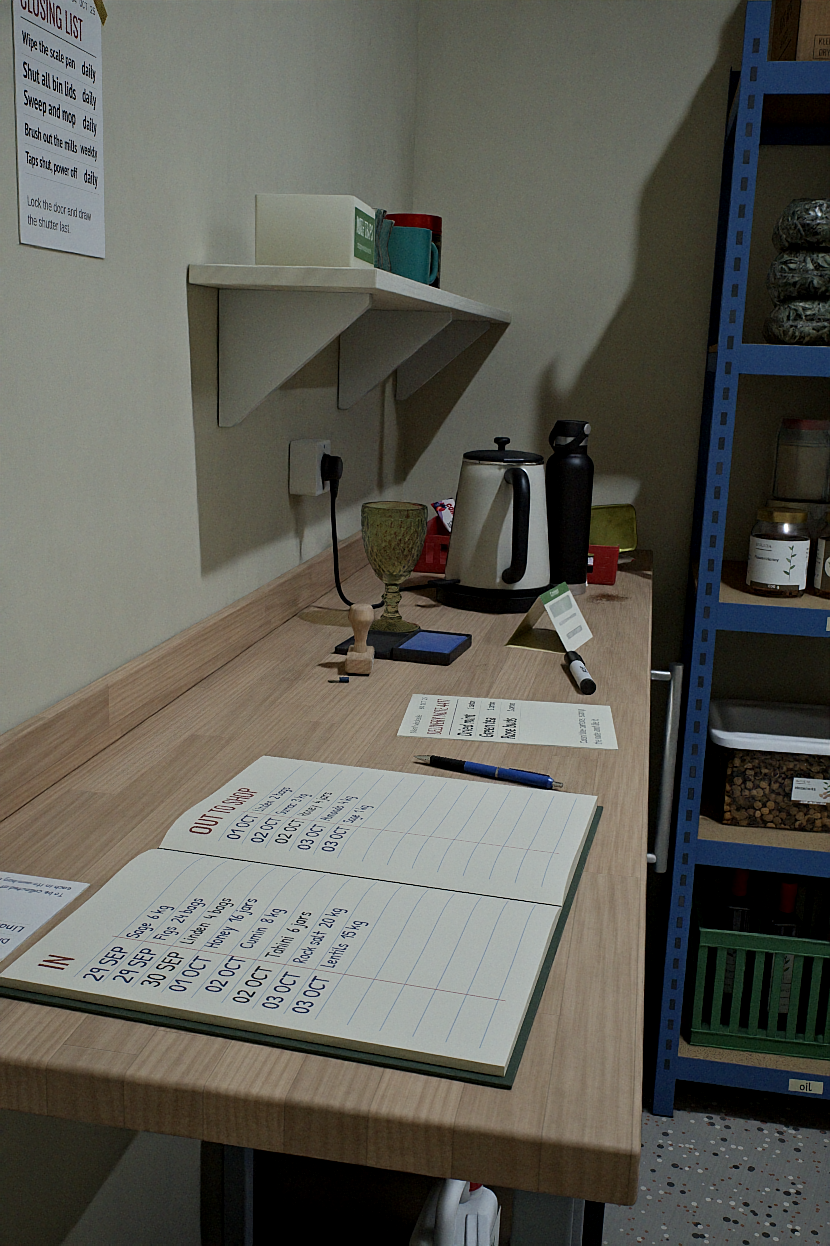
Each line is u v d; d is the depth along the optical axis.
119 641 1.165
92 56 1.020
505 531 1.749
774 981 2.112
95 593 1.106
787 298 1.944
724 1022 2.221
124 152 1.097
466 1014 0.668
